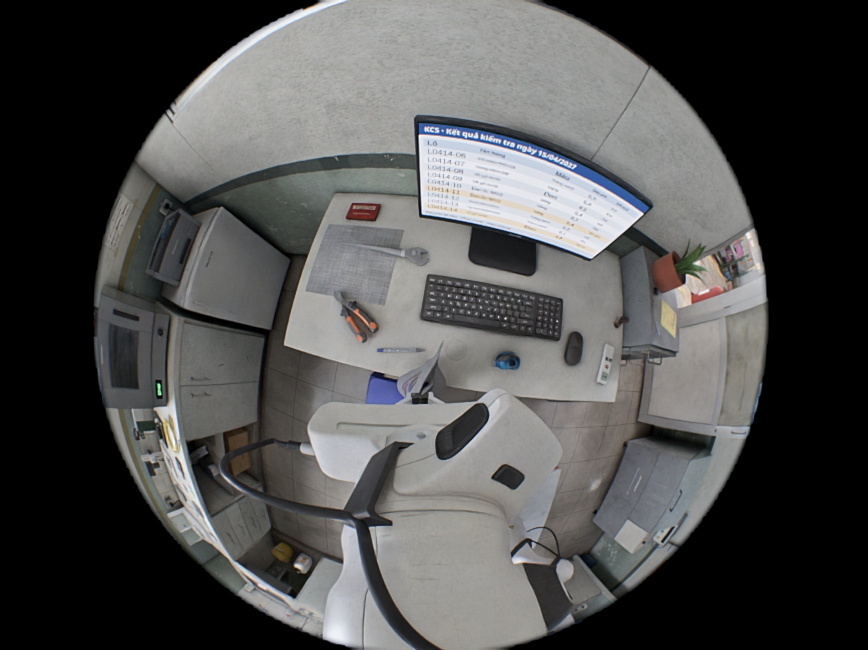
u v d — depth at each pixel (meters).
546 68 0.156
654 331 0.486
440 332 0.644
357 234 0.696
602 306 0.653
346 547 0.054
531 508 0.530
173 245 0.474
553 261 0.679
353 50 0.158
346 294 0.663
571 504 1.146
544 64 0.147
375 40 0.138
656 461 0.717
